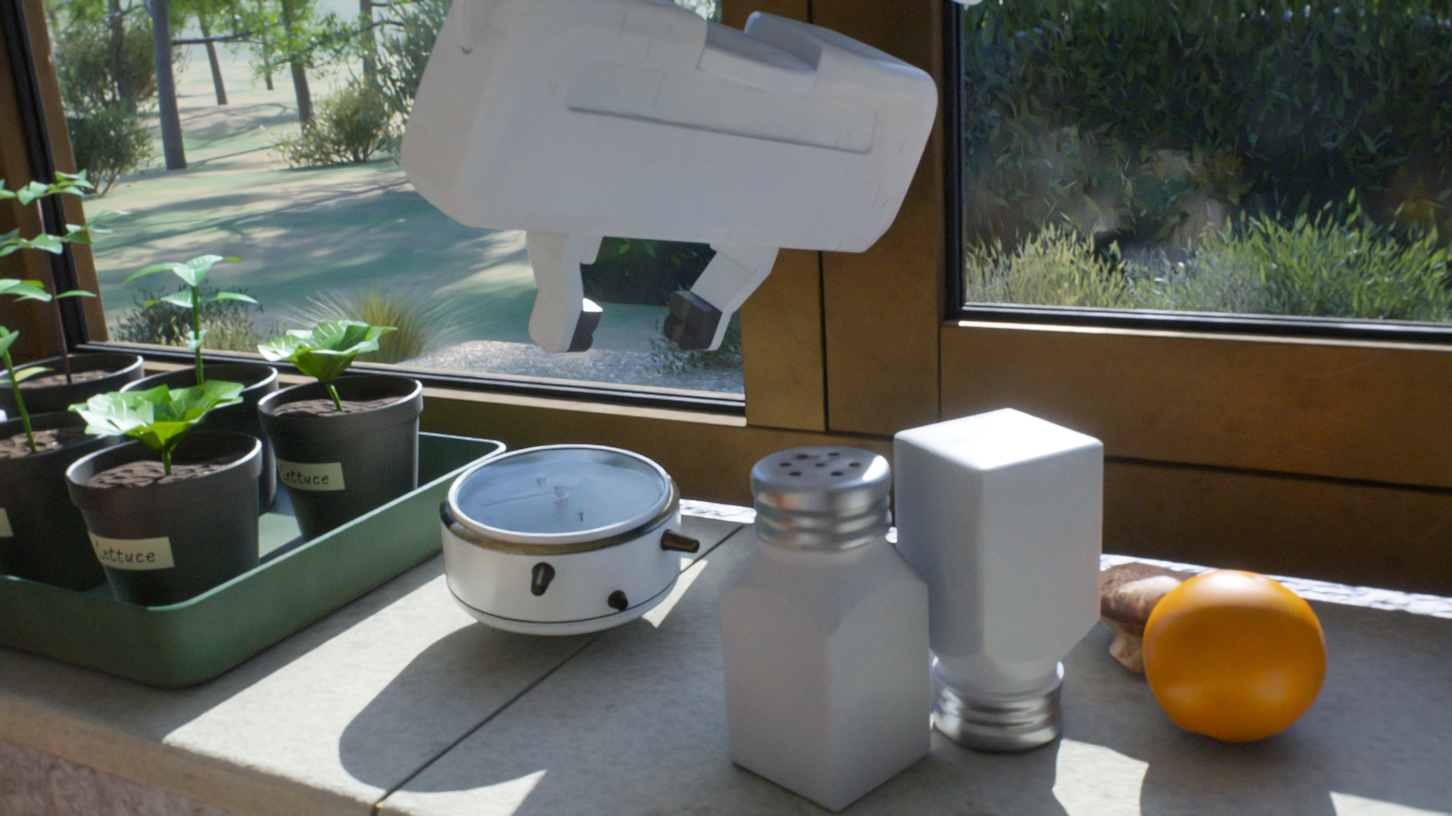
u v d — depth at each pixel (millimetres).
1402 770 384
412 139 389
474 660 491
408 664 491
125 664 484
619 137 403
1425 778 379
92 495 492
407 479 598
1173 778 387
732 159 440
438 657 495
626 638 499
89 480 520
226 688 482
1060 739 412
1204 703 386
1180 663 388
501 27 366
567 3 368
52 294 672
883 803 385
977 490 371
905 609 385
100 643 487
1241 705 381
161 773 448
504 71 366
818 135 466
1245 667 378
